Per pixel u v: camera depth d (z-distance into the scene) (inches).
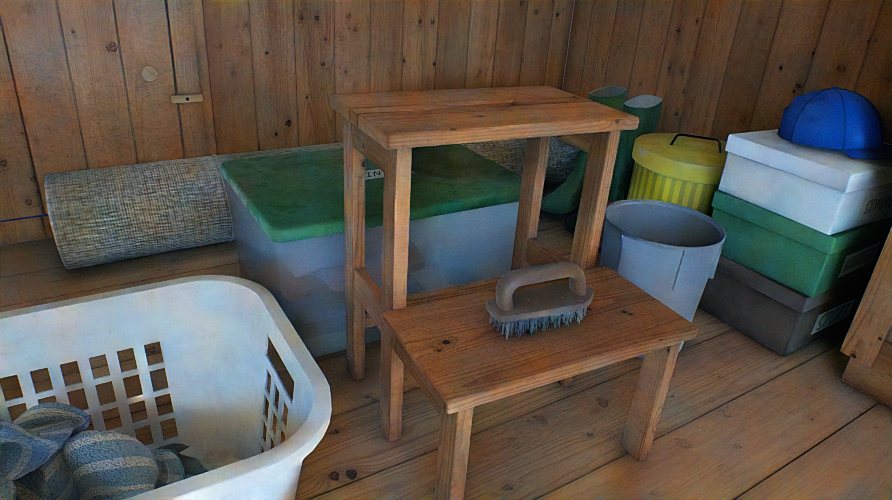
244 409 33.73
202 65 59.39
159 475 28.43
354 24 65.83
